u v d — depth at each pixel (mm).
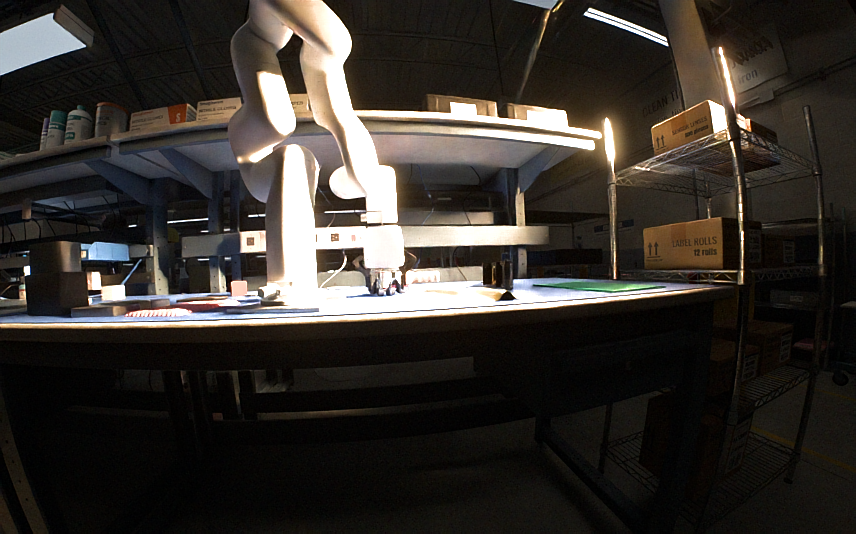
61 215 1239
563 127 813
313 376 2251
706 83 973
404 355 404
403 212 1191
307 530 779
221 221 1045
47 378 514
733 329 710
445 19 2945
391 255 603
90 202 1213
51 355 321
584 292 507
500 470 1061
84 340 300
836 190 1258
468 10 2798
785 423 898
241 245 973
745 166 674
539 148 955
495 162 1106
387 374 2279
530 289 634
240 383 1316
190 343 360
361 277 1166
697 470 590
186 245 981
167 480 803
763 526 505
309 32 343
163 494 763
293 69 3695
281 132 420
